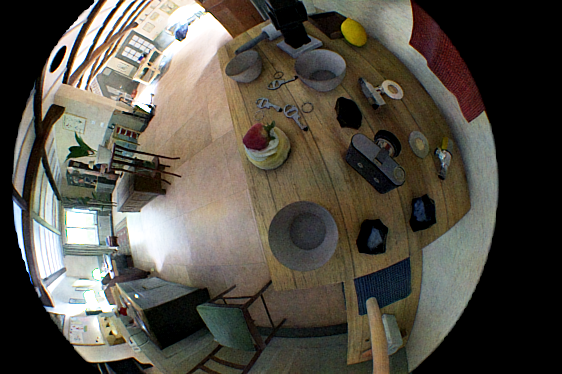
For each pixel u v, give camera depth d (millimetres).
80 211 2978
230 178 1339
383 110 175
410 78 139
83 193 3257
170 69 2933
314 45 244
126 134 2477
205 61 1983
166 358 462
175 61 2928
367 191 194
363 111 202
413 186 151
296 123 264
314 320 811
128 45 3310
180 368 387
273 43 317
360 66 201
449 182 102
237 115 336
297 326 859
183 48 2971
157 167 1472
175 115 2069
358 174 203
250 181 297
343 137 220
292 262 205
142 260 2271
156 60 5026
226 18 1035
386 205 175
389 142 147
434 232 114
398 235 156
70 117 1212
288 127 271
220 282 1269
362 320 350
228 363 466
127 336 558
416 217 133
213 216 1387
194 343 759
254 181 292
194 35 2908
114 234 4019
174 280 1653
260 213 278
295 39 238
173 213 1731
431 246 231
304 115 257
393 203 169
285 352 593
